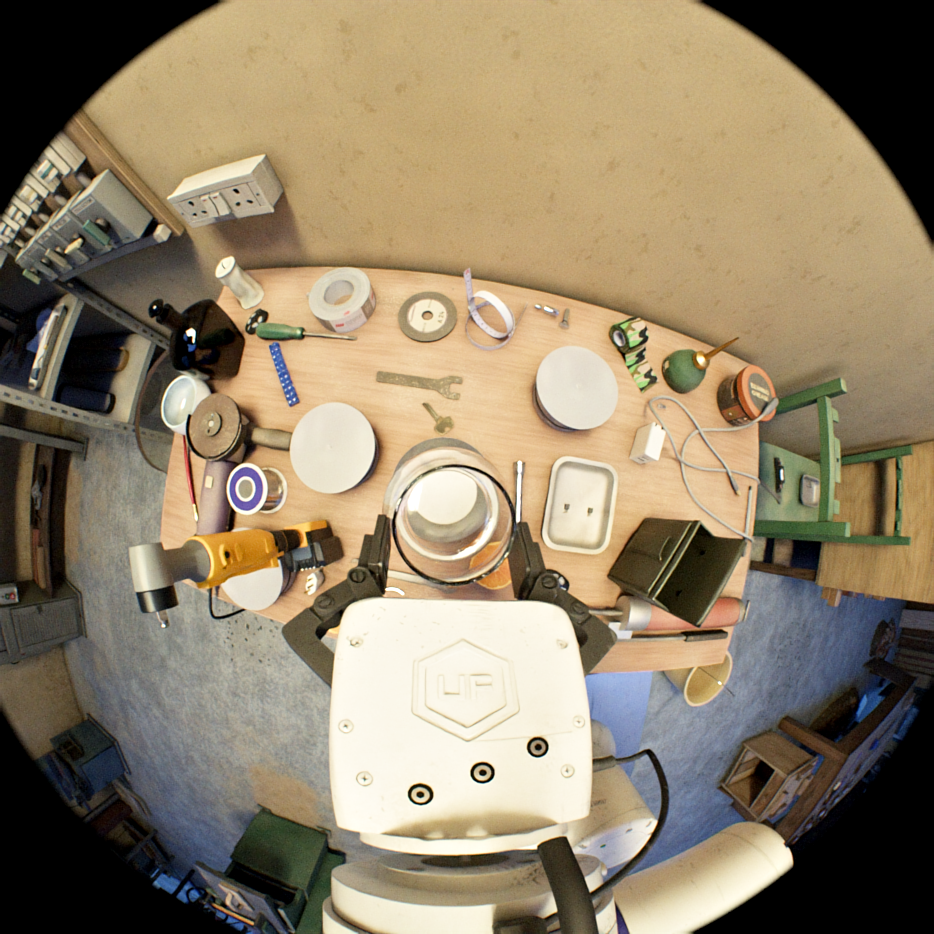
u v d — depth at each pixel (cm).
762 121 10.7
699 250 34.3
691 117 15.4
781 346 45.6
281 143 26.2
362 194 37.5
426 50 14.8
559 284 53.4
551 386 46.4
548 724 9.4
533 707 10.0
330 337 53.1
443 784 7.4
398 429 52.3
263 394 52.6
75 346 86.8
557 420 46.0
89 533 127.4
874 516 59.4
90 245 27.0
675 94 13.6
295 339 53.7
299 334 51.8
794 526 51.3
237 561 24.8
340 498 51.1
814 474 83.2
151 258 46.2
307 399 52.6
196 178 27.1
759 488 82.1
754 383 45.7
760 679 125.9
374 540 17.6
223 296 54.7
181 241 43.2
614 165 26.2
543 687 10.7
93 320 72.3
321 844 98.9
